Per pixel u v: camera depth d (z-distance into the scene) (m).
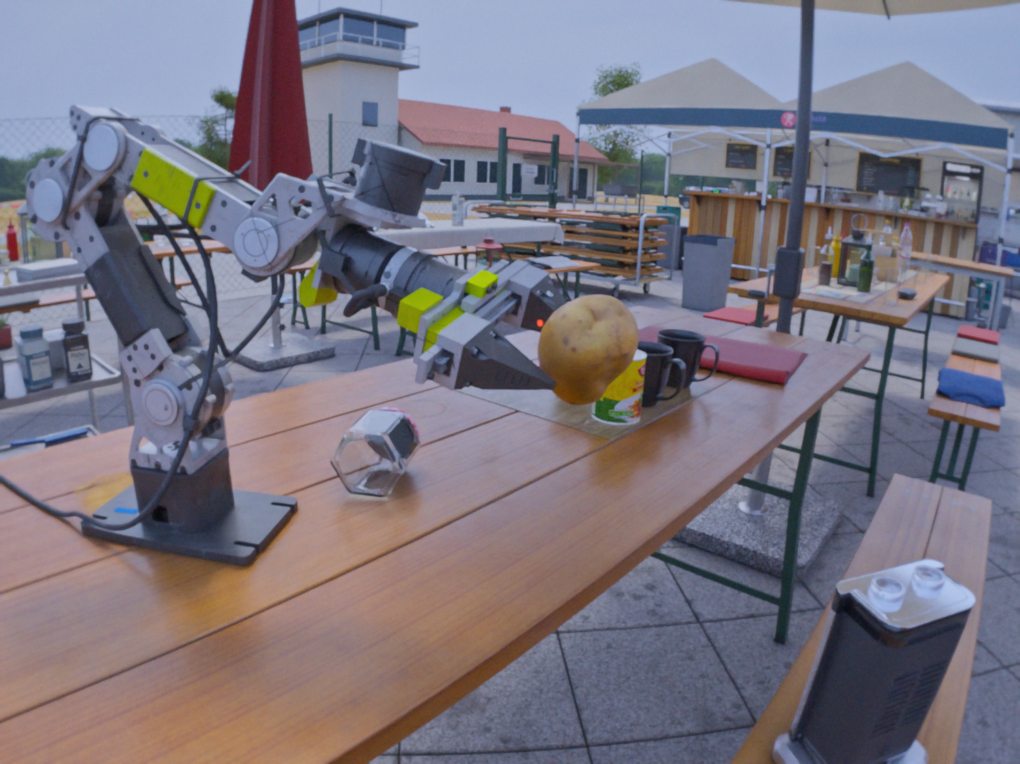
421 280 0.516
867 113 6.599
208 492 0.626
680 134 11.202
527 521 0.702
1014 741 1.172
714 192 8.639
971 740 1.194
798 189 1.885
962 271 4.456
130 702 0.403
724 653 1.582
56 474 0.733
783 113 7.244
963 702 0.758
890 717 0.606
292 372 3.813
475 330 0.470
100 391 3.335
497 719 1.364
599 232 6.563
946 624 0.579
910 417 3.386
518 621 0.536
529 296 0.550
